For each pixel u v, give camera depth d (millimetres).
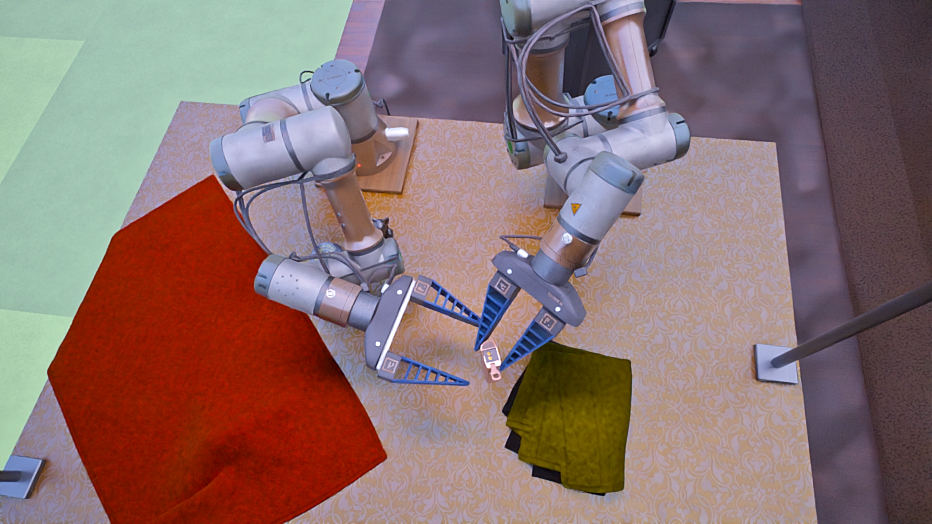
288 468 815
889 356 1546
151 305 951
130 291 966
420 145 1062
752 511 749
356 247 765
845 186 1813
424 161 1044
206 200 1035
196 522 789
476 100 2156
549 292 641
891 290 1600
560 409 772
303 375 875
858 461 1501
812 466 1504
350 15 2421
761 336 851
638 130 651
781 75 2093
